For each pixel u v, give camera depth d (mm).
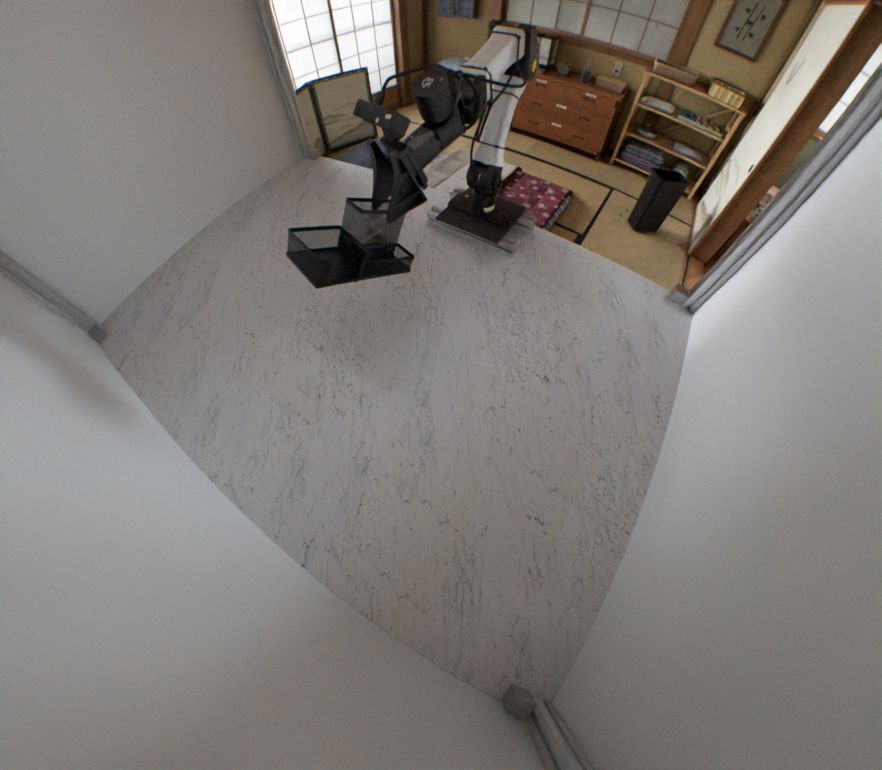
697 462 436
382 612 459
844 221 277
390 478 554
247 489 539
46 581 128
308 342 676
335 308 716
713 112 1968
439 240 816
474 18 2342
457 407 612
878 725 71
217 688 165
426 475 556
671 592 334
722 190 1851
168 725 114
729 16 1326
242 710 161
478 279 754
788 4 1025
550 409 610
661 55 1878
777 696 142
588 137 2537
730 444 378
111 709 97
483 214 775
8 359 265
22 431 211
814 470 226
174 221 778
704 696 199
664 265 2056
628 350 671
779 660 160
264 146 893
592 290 745
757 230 478
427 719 274
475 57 422
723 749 148
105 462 307
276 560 442
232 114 737
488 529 517
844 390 223
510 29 421
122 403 507
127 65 436
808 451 243
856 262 245
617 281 761
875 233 220
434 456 571
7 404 214
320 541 505
